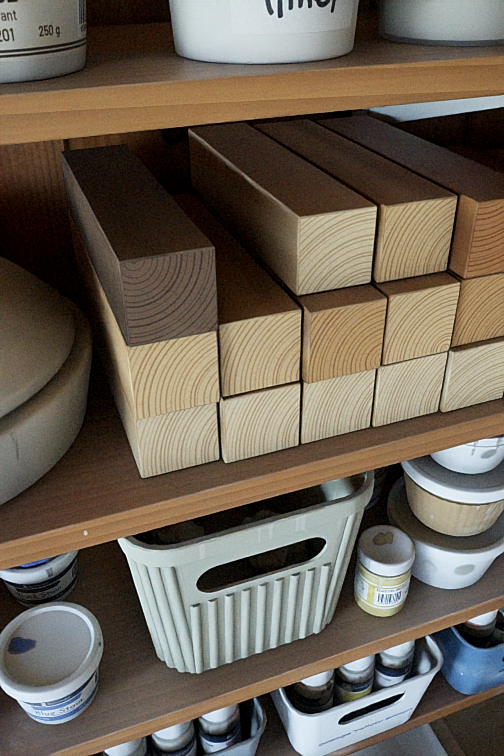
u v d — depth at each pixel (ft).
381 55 1.012
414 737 2.312
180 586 1.431
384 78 0.958
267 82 0.903
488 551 1.745
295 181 1.213
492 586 1.892
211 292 1.005
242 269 1.240
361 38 1.180
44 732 1.560
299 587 1.597
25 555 1.098
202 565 1.411
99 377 1.470
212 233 1.391
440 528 1.778
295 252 1.102
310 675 1.724
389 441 1.271
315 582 1.609
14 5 0.809
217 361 1.090
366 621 1.802
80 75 0.904
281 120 1.719
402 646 1.889
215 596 1.496
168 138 1.642
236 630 1.612
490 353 1.298
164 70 0.926
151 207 1.109
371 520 2.112
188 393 1.102
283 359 1.148
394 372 1.245
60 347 1.183
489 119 1.931
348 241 1.117
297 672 1.695
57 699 1.498
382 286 1.173
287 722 1.927
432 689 2.158
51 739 1.546
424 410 1.328
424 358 1.253
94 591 1.898
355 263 1.145
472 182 1.196
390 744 2.298
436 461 1.726
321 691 1.848
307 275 1.124
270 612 1.618
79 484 1.184
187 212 1.499
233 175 1.321
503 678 2.124
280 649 1.736
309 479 1.241
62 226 1.664
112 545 2.041
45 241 1.669
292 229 1.094
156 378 1.065
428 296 1.174
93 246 1.174
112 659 1.718
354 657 1.754
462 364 1.287
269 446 1.235
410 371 1.258
